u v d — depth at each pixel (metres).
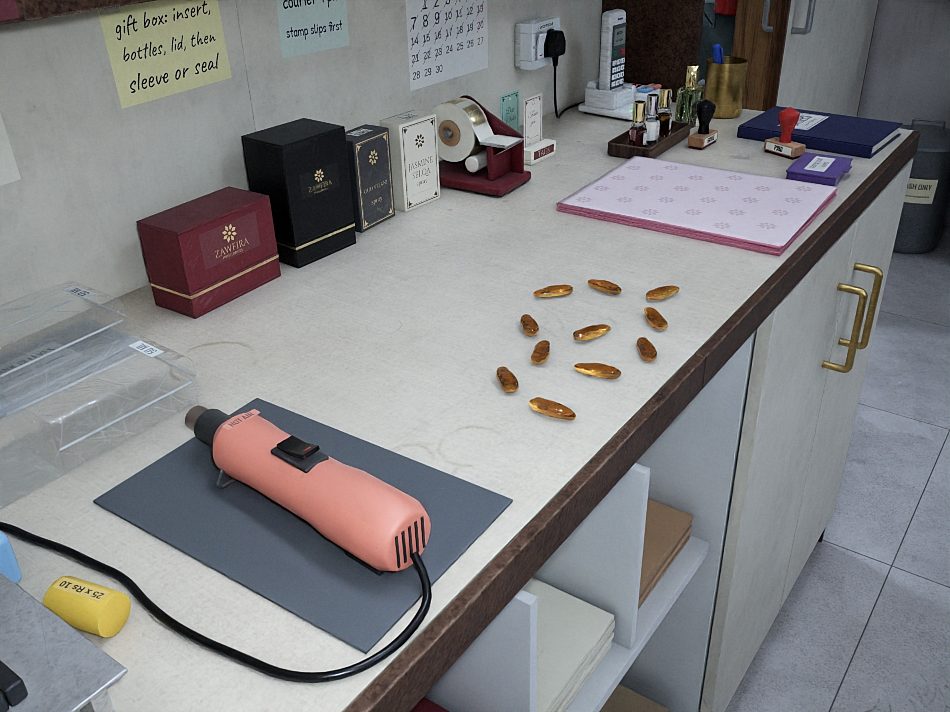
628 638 1.019
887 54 3.314
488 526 0.622
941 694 1.547
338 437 0.722
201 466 0.692
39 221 0.881
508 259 1.039
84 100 0.885
